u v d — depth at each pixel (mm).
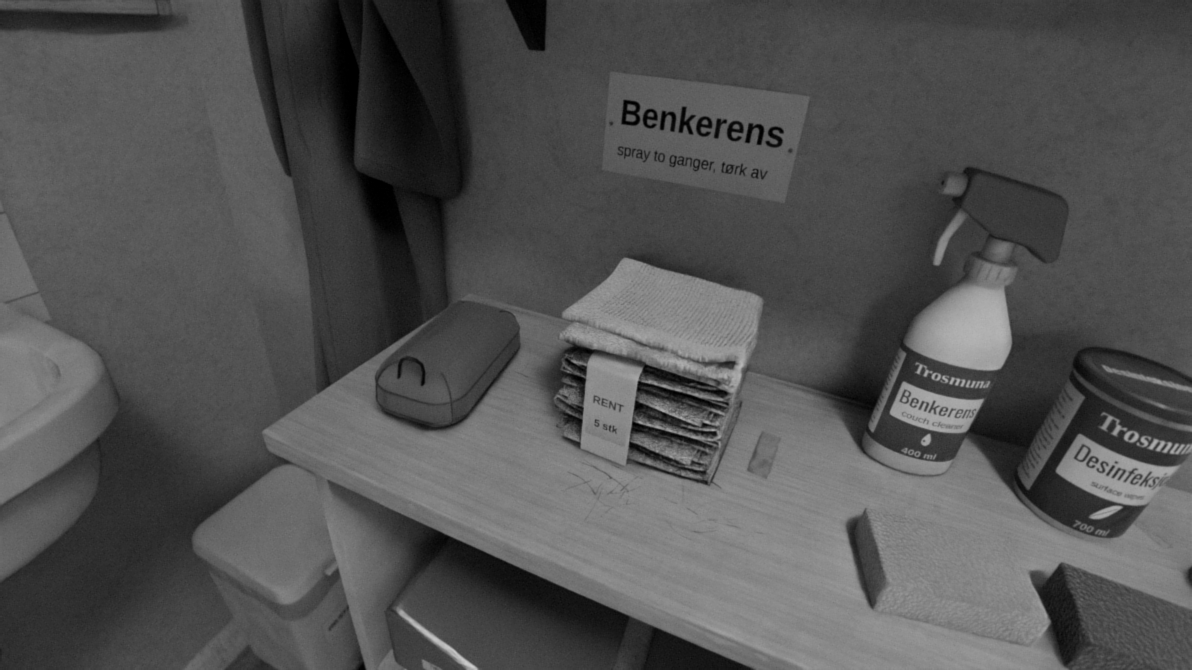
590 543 368
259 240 878
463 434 456
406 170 591
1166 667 284
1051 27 399
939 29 428
